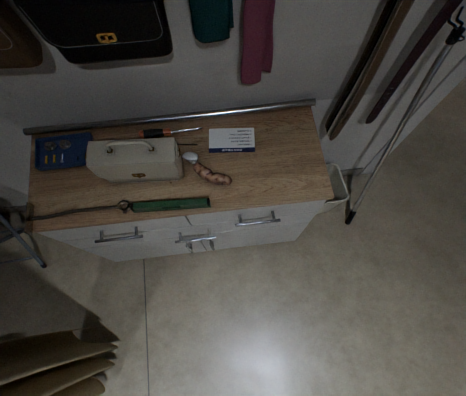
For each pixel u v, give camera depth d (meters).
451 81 1.173
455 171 1.927
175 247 1.547
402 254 1.773
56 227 1.032
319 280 1.736
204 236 1.397
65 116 1.122
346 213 1.857
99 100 1.061
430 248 1.781
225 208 1.041
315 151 1.101
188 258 1.791
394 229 1.820
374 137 1.527
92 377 1.492
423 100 1.283
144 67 0.947
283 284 1.733
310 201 1.063
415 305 1.686
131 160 0.928
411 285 1.719
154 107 1.123
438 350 1.617
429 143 1.992
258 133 1.130
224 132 1.134
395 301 1.694
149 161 0.926
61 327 1.690
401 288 1.715
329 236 1.814
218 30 0.769
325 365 1.603
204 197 1.055
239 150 1.109
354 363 1.603
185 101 1.110
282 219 1.269
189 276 1.758
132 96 1.059
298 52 0.960
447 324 1.654
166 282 1.751
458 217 1.835
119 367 1.621
